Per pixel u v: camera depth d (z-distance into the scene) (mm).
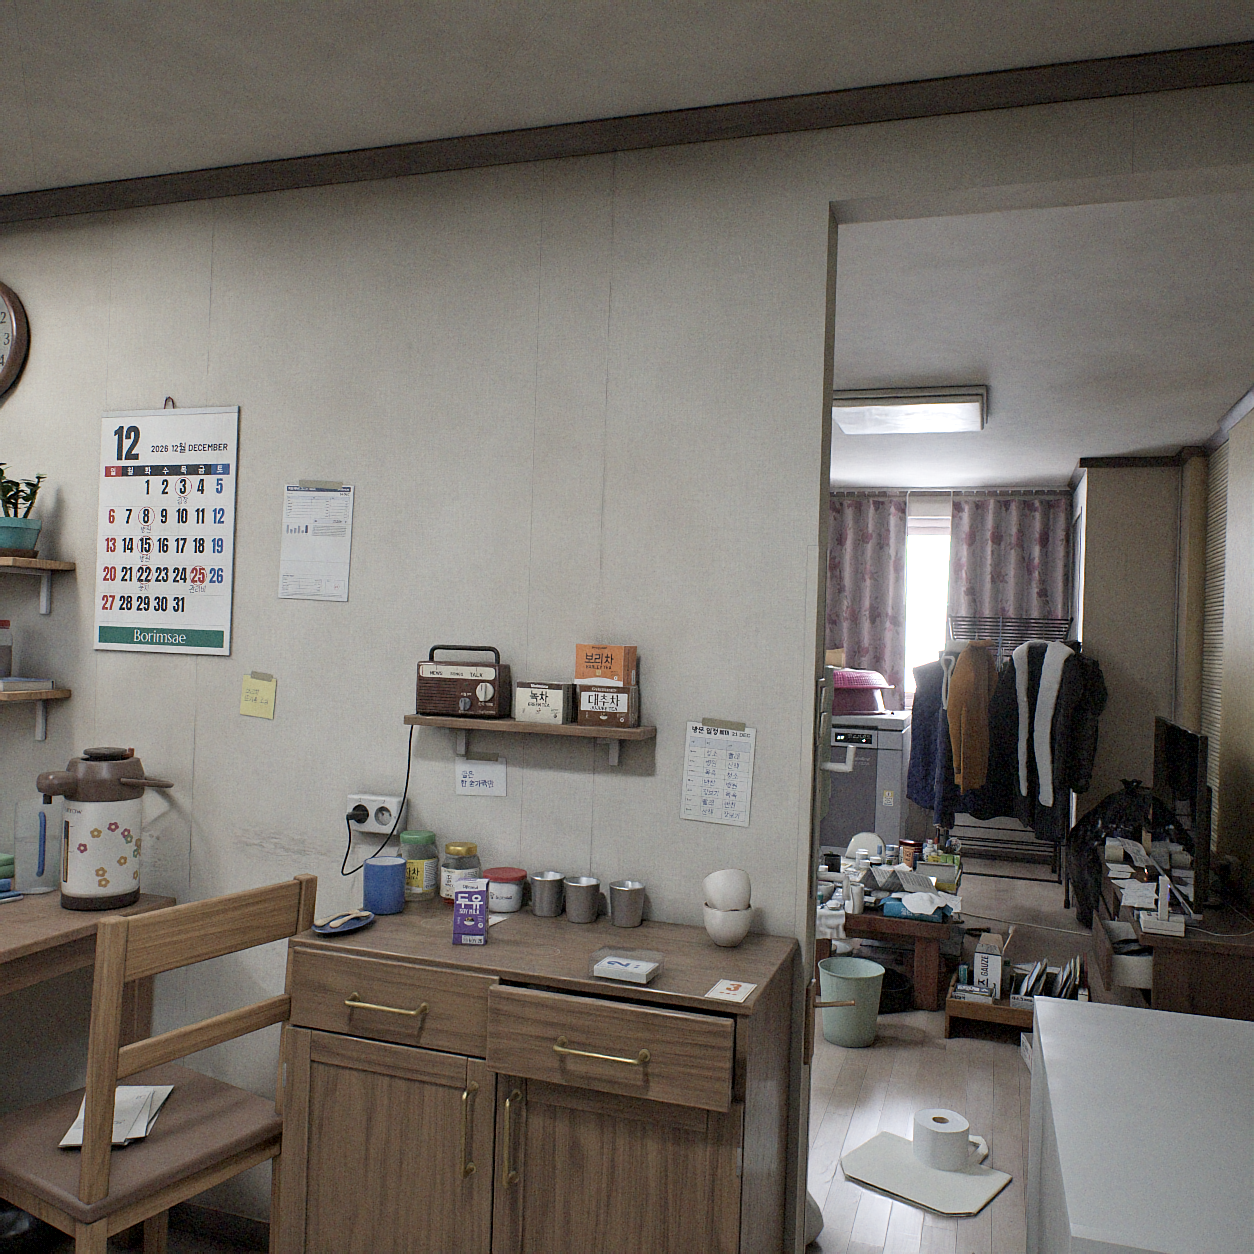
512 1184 1691
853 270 2860
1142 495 5518
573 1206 1665
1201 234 2524
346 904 2252
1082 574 5697
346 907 2252
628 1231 1637
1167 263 2723
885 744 6195
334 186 2288
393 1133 1765
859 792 6250
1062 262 2744
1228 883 4266
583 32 1760
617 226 2087
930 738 5865
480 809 2159
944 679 5364
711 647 2016
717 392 2019
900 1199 2604
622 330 2080
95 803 2214
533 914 2045
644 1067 1579
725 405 2014
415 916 2003
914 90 1884
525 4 1686
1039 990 3630
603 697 1997
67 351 2509
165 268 2424
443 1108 1737
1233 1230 1073
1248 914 3760
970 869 6435
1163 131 1787
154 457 2417
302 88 1976
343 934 1871
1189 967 3427
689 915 2021
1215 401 4213
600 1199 1651
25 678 2482
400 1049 1756
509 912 2054
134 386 2446
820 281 1962
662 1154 1622
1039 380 3979
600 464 2090
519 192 2153
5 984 1995
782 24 1717
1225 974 3394
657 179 2063
